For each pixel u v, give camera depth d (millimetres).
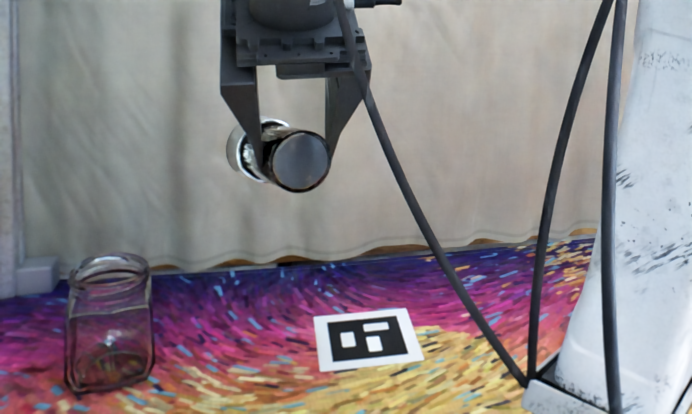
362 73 301
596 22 279
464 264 774
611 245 213
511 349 613
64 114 648
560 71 842
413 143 802
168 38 683
